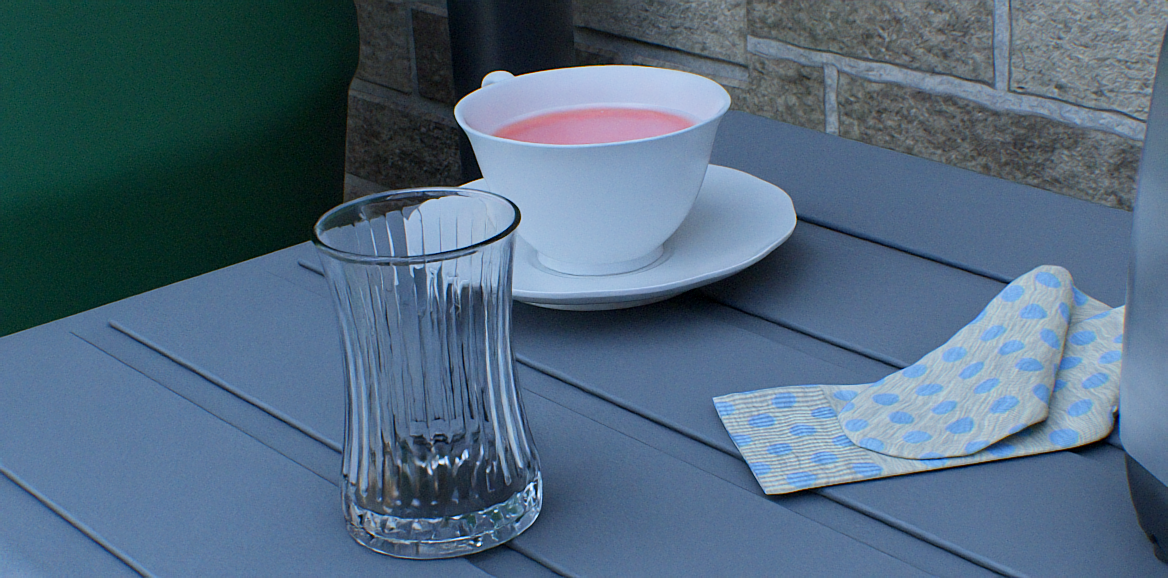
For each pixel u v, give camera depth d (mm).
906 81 1055
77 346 727
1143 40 932
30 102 949
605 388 665
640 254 742
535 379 683
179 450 640
